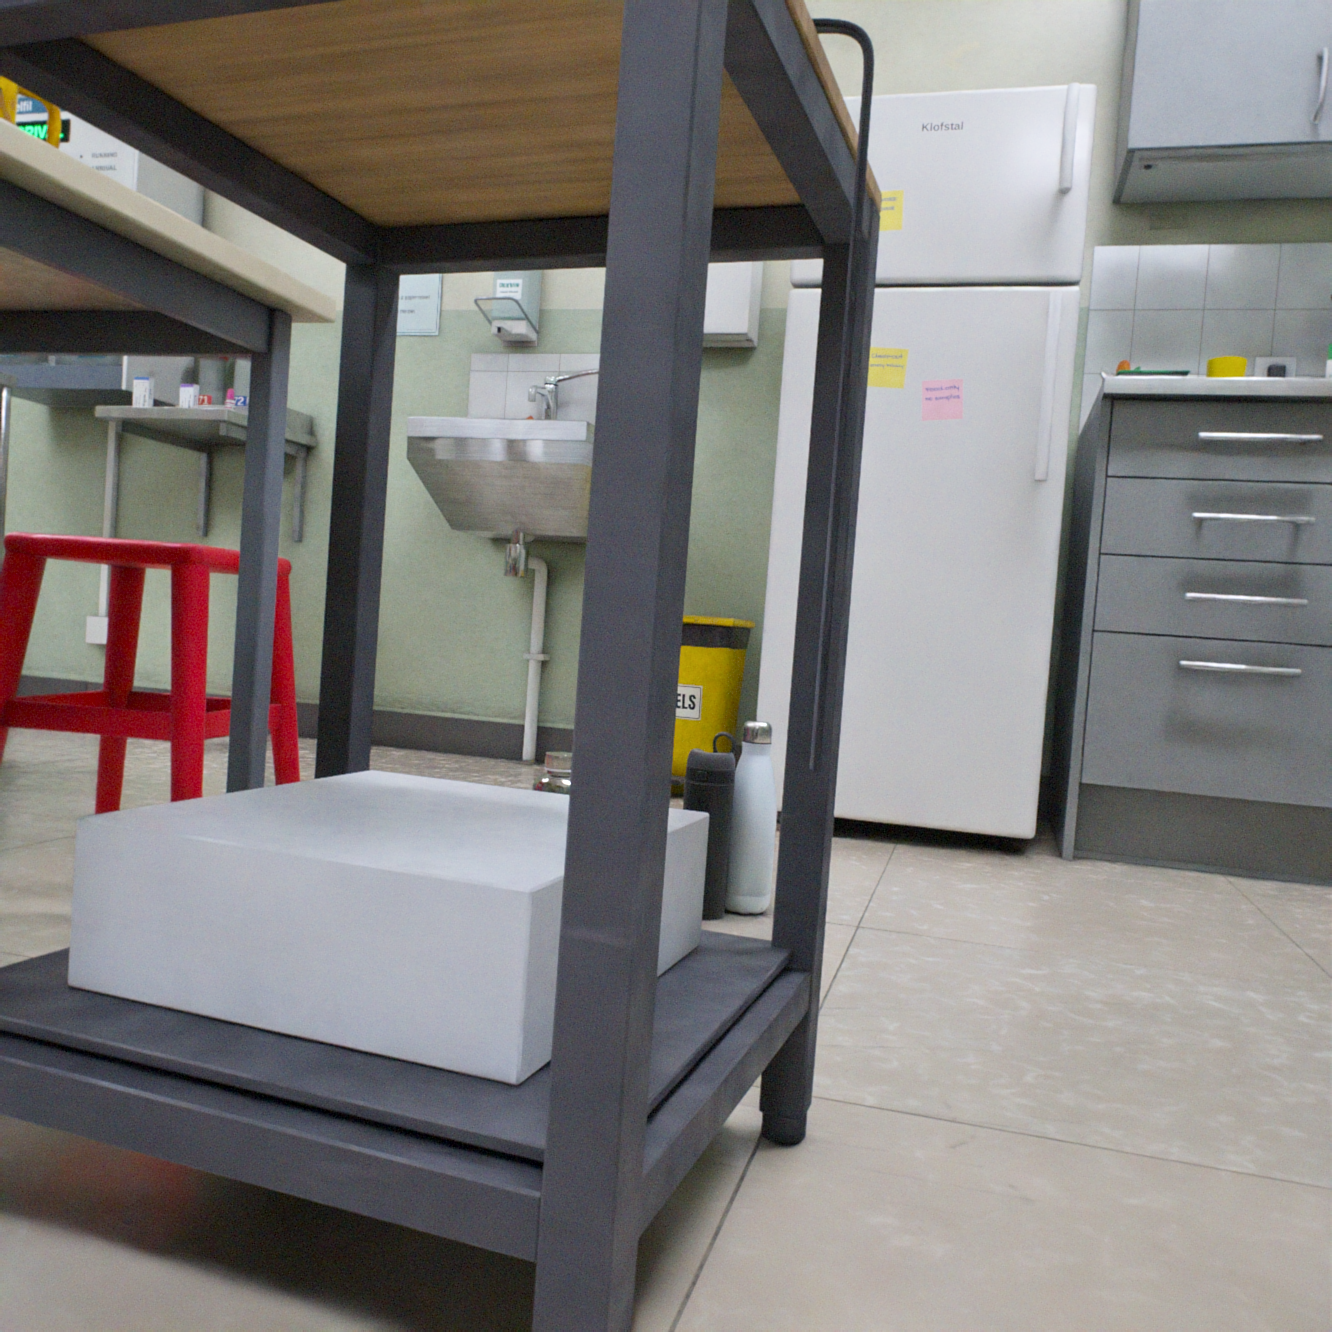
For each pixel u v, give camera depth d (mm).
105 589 3403
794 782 856
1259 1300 697
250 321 1234
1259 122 2309
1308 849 2112
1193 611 2098
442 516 3134
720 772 1510
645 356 470
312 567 3244
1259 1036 1203
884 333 2188
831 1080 997
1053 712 2720
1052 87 2102
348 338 981
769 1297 663
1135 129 2370
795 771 855
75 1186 730
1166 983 1379
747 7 533
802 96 627
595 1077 480
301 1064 578
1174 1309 681
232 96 741
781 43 580
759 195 844
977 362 2144
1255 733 2074
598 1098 480
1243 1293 704
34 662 3505
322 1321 611
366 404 976
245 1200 728
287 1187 535
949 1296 677
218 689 3333
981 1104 968
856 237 625
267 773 2534
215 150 785
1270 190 2530
